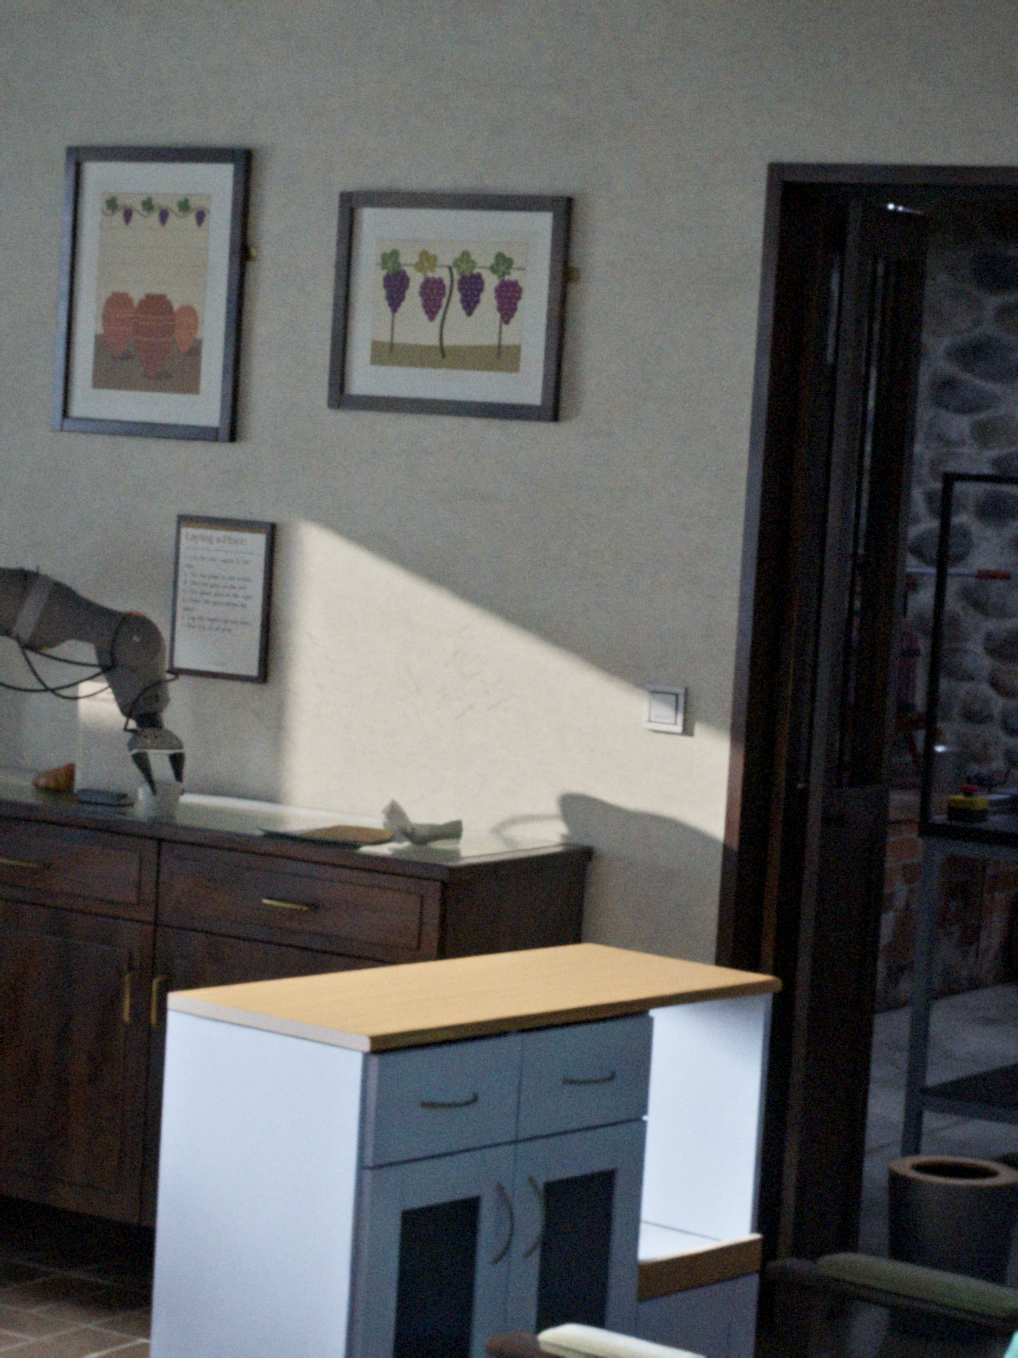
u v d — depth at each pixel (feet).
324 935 20.735
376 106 22.292
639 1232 16.174
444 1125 15.033
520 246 21.706
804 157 20.667
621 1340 13.684
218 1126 15.216
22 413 23.929
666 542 21.244
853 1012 21.802
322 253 22.549
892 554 21.708
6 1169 22.111
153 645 21.567
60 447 23.758
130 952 21.524
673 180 21.146
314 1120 14.851
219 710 23.097
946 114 20.168
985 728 37.447
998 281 37.167
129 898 21.499
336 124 22.462
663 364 21.220
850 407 20.859
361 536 22.447
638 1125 16.091
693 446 21.125
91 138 23.540
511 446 21.820
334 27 22.449
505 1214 15.409
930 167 20.196
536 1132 15.521
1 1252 22.302
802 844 21.436
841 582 20.973
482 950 20.643
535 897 21.087
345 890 20.628
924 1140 27.746
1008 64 19.951
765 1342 21.256
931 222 37.579
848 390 20.840
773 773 21.199
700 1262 16.554
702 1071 17.116
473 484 21.979
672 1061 17.232
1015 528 37.193
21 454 23.944
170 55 23.163
